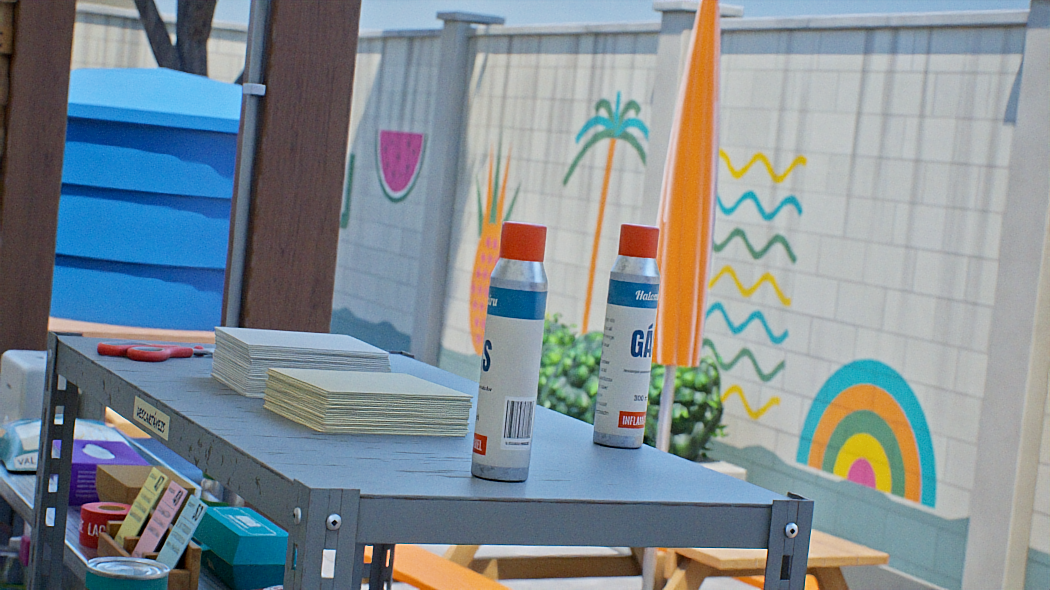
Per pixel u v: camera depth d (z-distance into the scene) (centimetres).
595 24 1239.9
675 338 716.7
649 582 729.7
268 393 184.4
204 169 630.0
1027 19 867.8
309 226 317.6
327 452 162.9
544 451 175.7
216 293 643.6
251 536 260.3
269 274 315.7
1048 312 842.1
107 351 210.8
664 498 157.5
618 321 181.6
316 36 315.0
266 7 313.4
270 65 312.6
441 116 1433.9
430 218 1439.8
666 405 725.7
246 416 178.2
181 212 630.9
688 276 715.0
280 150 314.4
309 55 314.8
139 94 629.5
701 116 713.9
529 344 156.8
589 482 161.5
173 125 621.2
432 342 1434.8
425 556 744.9
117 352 211.1
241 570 259.1
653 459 177.7
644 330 181.7
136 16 1675.8
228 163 634.2
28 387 386.0
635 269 181.2
